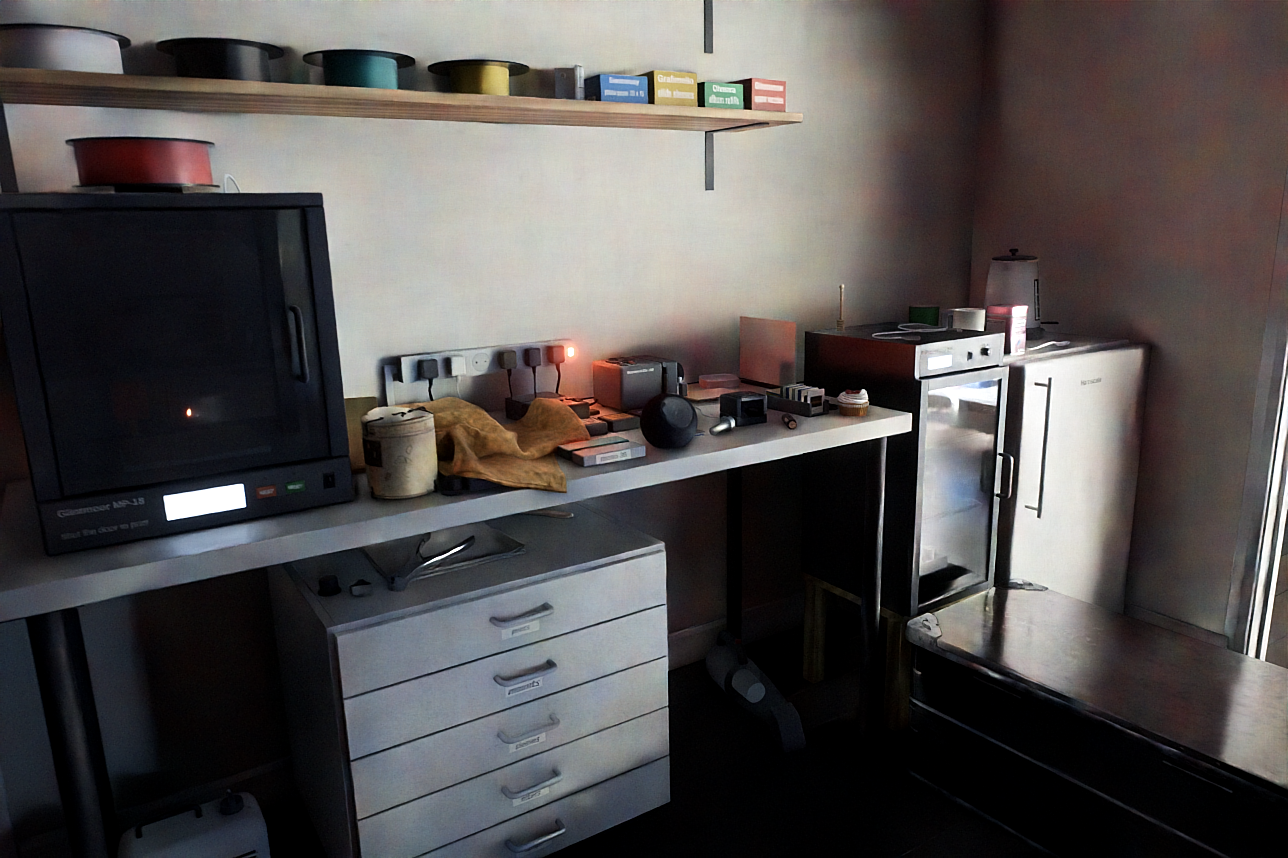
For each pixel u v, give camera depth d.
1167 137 2.275
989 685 1.727
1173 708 1.540
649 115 1.831
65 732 1.149
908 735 2.094
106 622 1.665
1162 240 2.322
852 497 2.109
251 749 1.856
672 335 2.246
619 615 1.629
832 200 2.456
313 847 1.765
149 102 1.477
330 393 1.322
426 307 1.889
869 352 1.998
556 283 2.044
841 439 1.785
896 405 1.954
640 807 1.741
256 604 1.808
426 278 1.878
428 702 1.449
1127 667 1.682
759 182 2.308
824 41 2.341
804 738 2.057
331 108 1.605
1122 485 2.387
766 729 2.134
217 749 1.818
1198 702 1.557
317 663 1.457
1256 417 2.196
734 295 2.330
